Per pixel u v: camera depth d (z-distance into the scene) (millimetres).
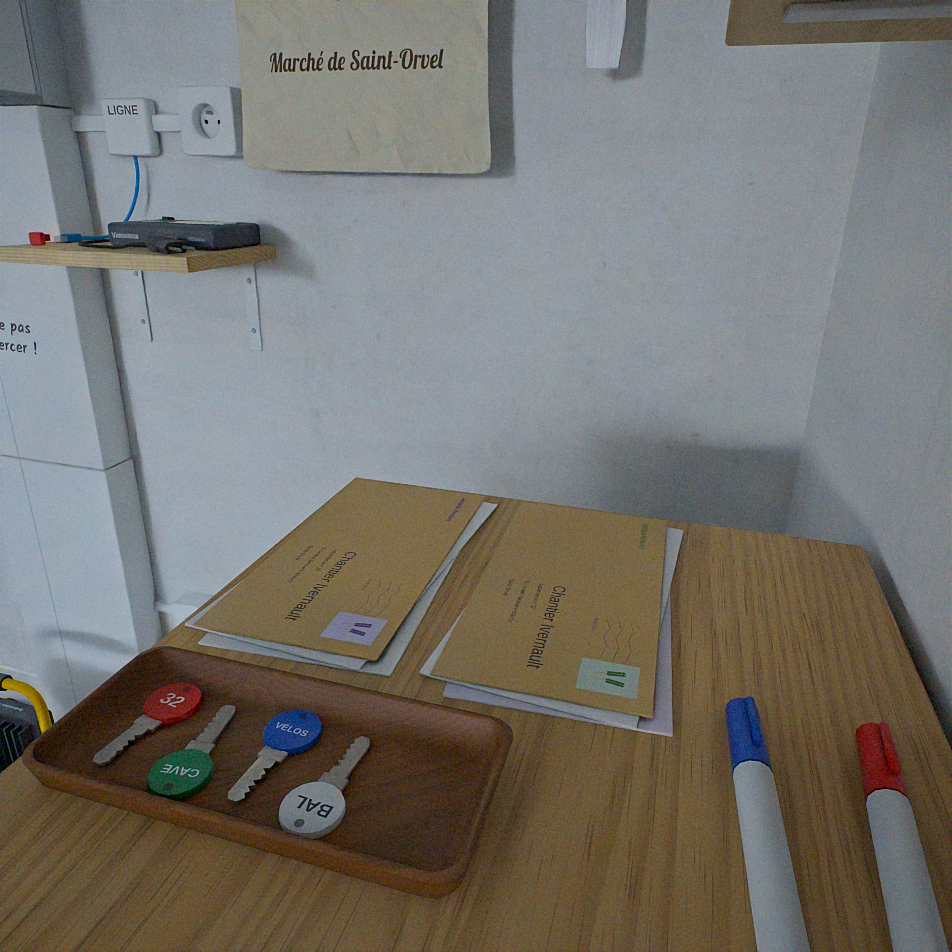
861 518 573
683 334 875
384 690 359
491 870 266
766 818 271
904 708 353
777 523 924
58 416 1124
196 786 291
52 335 1071
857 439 617
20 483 1200
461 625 404
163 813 273
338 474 1090
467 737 318
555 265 890
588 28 747
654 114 801
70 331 1059
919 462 455
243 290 1026
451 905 253
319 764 307
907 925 234
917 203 530
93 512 1176
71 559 1230
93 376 1092
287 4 813
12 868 263
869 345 616
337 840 272
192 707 334
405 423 1027
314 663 376
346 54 813
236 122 905
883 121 669
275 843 259
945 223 463
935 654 392
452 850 267
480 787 294
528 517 535
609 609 422
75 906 250
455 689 358
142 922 245
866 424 594
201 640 392
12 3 897
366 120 837
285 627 399
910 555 450
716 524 948
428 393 1000
